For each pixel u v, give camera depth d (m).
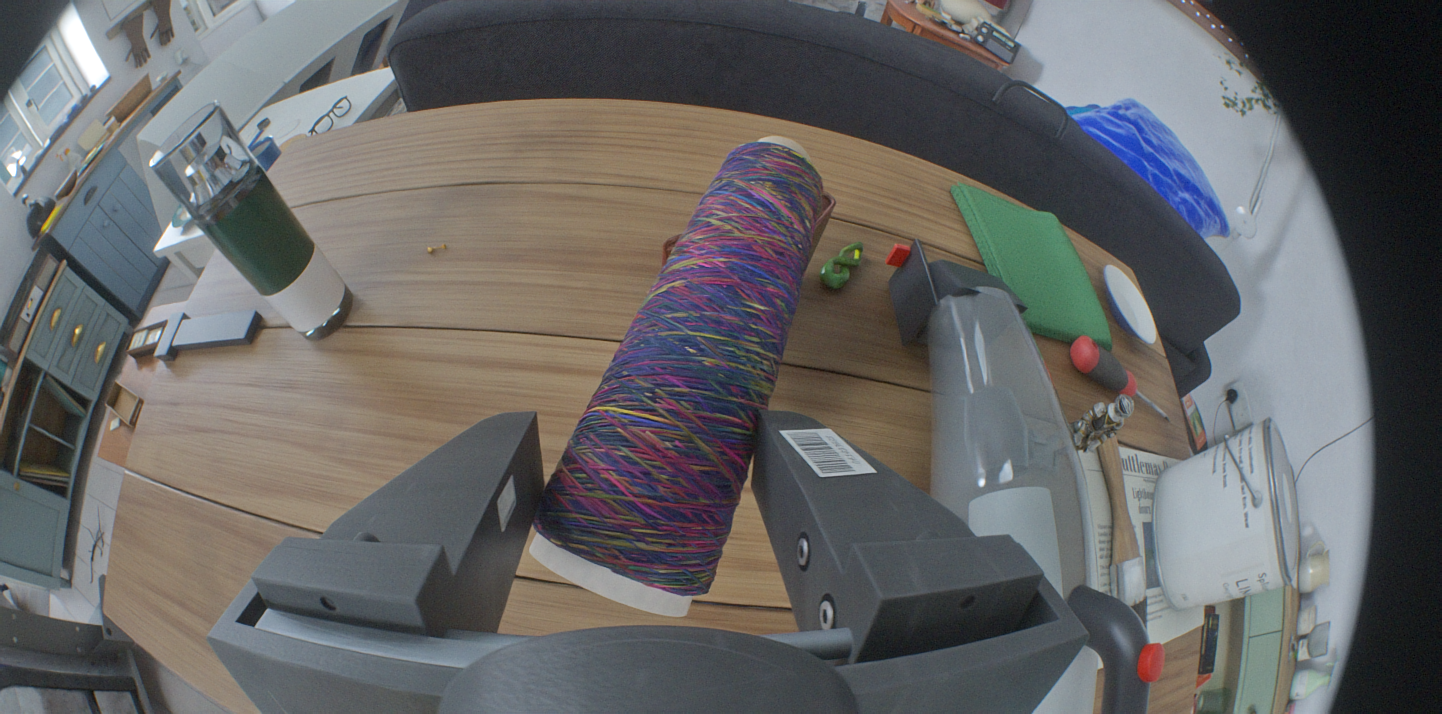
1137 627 0.103
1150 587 0.234
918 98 0.384
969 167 0.451
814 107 0.445
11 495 0.520
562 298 0.304
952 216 0.347
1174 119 0.501
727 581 0.251
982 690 0.054
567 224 0.325
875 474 0.101
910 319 0.277
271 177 0.371
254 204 0.174
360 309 0.304
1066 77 1.056
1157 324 0.529
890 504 0.090
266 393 0.283
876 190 0.350
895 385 0.290
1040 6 0.932
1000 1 1.049
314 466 0.267
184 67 0.940
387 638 0.061
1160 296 0.463
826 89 0.415
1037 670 0.053
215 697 0.214
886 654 0.064
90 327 0.909
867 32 0.352
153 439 0.272
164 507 0.254
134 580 0.233
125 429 0.604
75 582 0.873
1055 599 0.059
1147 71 0.501
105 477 1.020
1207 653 0.492
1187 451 0.282
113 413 0.616
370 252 0.321
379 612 0.060
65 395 0.843
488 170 0.347
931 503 0.090
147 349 0.637
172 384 0.288
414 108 0.486
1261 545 0.108
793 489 0.101
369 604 0.060
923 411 0.284
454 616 0.072
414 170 0.352
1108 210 0.387
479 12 0.363
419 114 0.387
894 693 0.051
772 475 0.120
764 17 0.354
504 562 0.102
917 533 0.081
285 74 0.780
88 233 0.739
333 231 0.332
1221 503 0.162
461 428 0.276
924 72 0.354
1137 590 0.219
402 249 0.320
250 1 1.210
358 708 0.056
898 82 0.375
